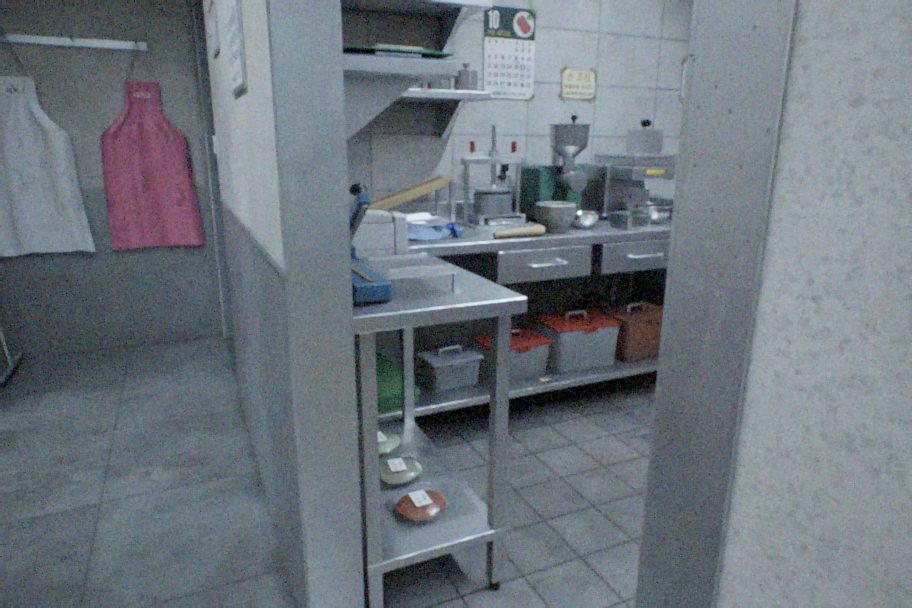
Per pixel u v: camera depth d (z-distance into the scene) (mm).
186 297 3762
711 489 240
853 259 182
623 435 2599
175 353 3565
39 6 3134
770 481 217
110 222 3450
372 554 1489
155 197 3530
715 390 233
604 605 1643
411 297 1470
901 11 163
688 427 248
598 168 2931
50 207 3332
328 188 1168
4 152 3174
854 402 186
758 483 221
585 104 3088
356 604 1421
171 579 1731
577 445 2511
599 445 2512
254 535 1926
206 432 2603
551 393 3030
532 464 2361
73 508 2061
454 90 2584
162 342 3757
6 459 2373
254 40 1277
